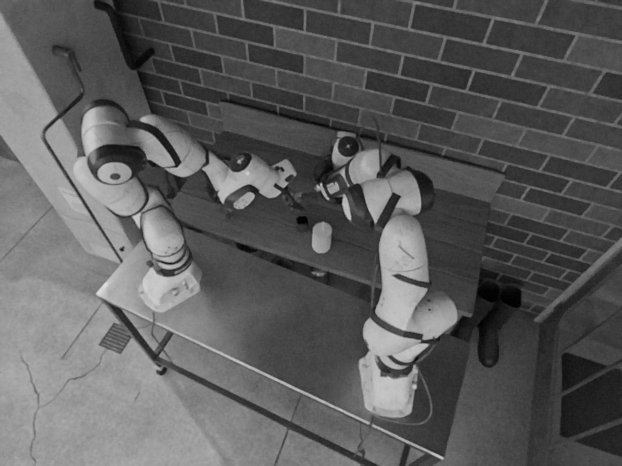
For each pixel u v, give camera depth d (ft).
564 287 6.849
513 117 4.914
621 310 5.335
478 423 6.801
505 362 7.385
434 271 5.206
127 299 4.878
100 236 7.472
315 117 5.937
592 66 4.211
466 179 5.704
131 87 6.144
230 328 4.699
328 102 5.662
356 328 4.728
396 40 4.697
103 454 6.441
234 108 6.185
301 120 6.069
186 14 5.380
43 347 7.379
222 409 6.847
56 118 4.893
